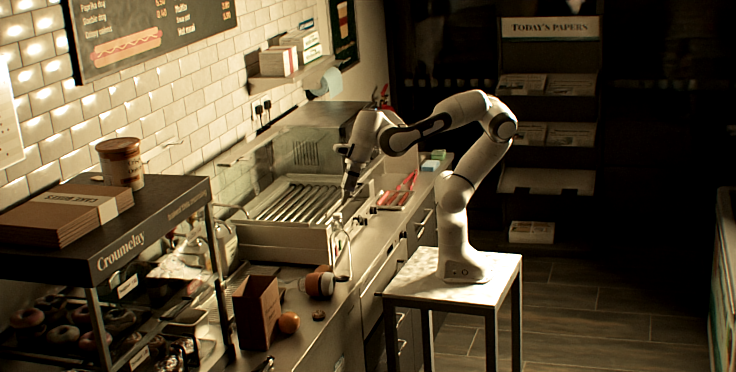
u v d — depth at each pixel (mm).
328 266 3091
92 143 2715
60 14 2529
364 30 5250
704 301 4701
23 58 2386
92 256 1944
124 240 2063
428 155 4500
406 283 3189
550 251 5410
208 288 2473
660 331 4434
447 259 3154
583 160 5495
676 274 5049
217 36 3469
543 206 5690
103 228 2110
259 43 3853
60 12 2528
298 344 2704
